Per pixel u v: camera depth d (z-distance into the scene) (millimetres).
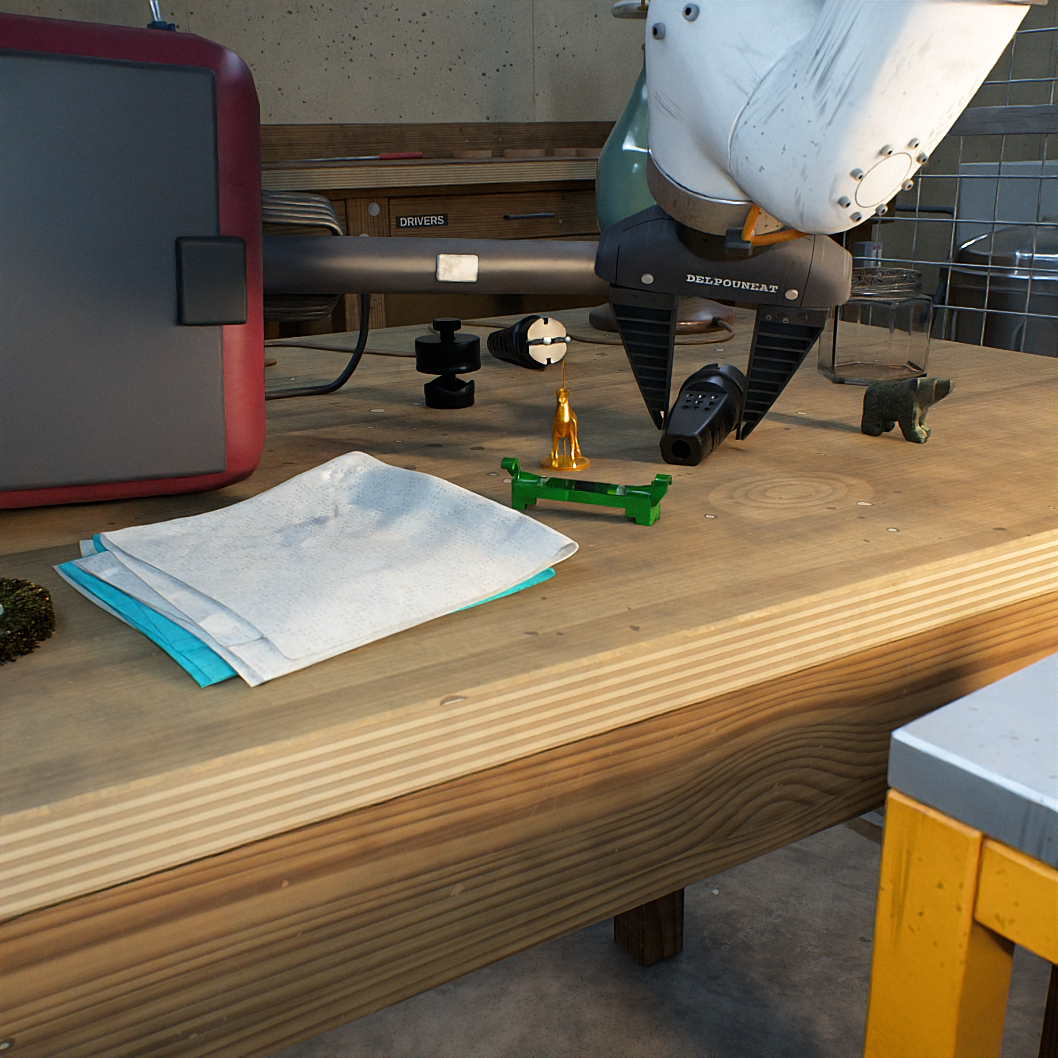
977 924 271
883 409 685
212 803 342
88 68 488
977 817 259
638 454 664
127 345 526
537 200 2487
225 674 388
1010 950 286
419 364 781
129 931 350
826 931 1431
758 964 1376
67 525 557
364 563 460
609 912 454
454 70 3062
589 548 511
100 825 326
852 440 685
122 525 556
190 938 362
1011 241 2346
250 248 553
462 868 410
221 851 349
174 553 477
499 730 390
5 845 314
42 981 340
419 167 2279
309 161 2847
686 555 500
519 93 3174
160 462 548
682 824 462
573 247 754
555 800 424
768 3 414
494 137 3146
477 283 721
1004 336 2351
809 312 566
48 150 489
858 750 507
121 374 528
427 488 516
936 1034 282
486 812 409
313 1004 393
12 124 479
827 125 397
